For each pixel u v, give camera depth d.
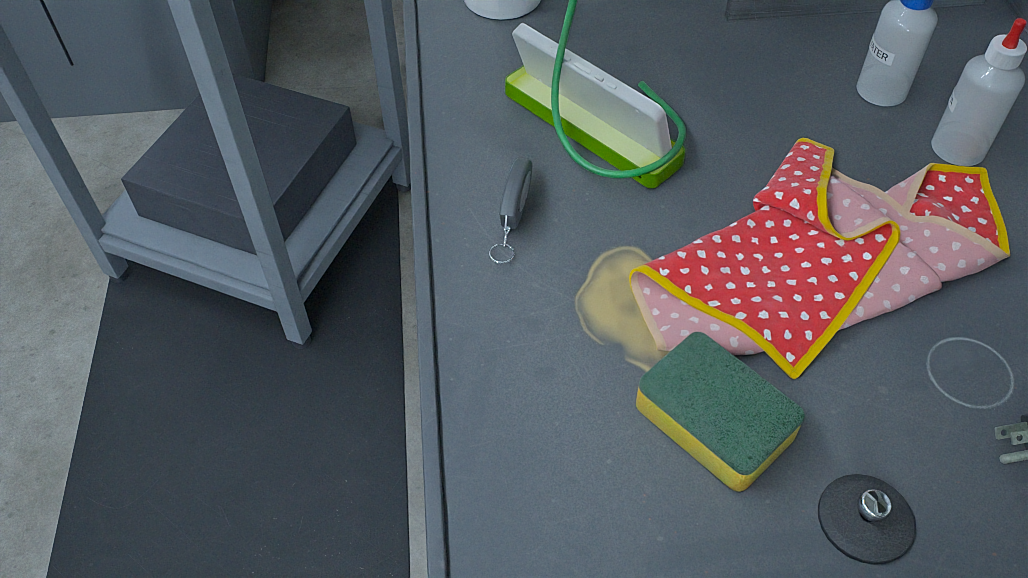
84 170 2.068
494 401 0.658
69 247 1.931
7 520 1.563
